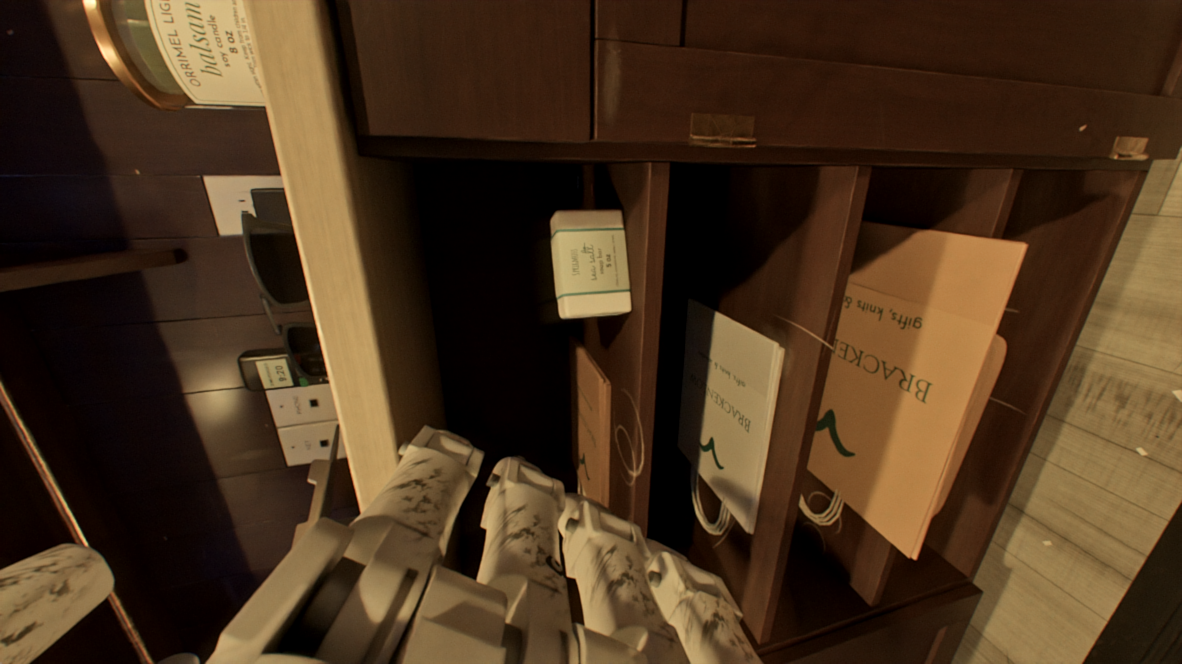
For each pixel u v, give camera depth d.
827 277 0.407
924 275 0.498
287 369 0.493
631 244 0.364
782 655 0.574
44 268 0.424
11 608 0.052
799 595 0.644
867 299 0.575
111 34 0.237
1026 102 0.361
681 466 0.755
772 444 0.509
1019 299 0.576
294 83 0.209
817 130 0.315
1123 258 0.553
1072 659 0.641
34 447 0.452
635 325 0.374
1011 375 0.593
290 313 0.590
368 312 0.255
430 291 0.612
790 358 0.466
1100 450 0.591
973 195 0.450
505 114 0.254
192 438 0.609
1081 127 0.389
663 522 0.778
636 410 0.391
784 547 0.518
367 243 0.258
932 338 0.498
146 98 0.264
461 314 0.635
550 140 0.267
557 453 0.768
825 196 0.400
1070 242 0.521
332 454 0.525
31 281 0.417
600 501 0.508
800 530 0.756
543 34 0.246
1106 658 0.601
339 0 0.216
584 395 0.530
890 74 0.316
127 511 0.617
